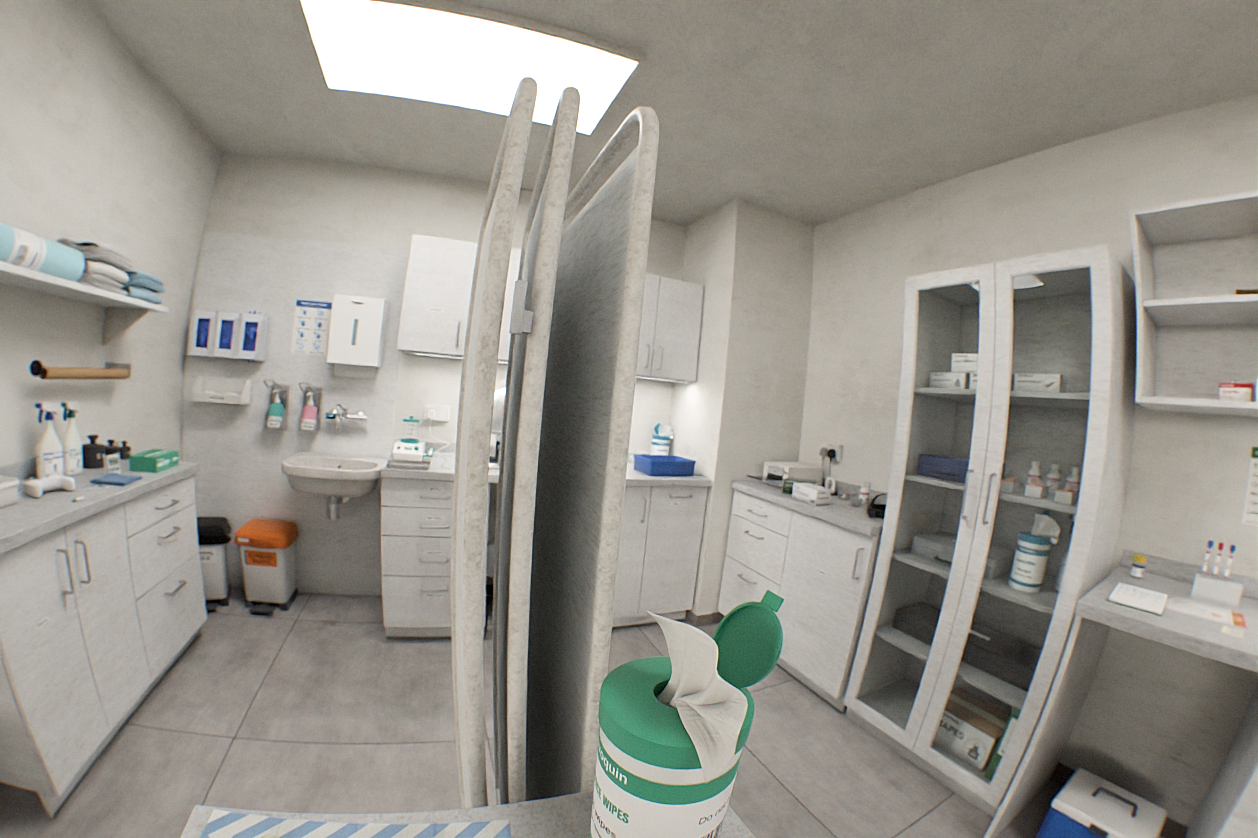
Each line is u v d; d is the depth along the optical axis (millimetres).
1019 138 1333
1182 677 781
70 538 752
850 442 2360
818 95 1436
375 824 289
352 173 2184
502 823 325
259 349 1998
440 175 2383
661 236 2950
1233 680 629
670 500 2442
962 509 1293
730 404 2510
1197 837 442
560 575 641
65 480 842
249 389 2037
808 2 1002
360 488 1997
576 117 426
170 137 1364
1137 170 1008
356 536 2324
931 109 1346
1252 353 708
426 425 2466
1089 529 927
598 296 571
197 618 1440
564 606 613
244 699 1252
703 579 2521
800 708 1738
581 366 615
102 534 897
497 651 893
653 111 466
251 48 1126
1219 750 591
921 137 1537
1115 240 1126
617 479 463
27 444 834
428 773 1185
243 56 1157
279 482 2140
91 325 1132
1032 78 1010
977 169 1641
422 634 2030
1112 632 1043
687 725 267
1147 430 1039
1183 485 908
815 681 1785
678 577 2496
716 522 2526
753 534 2336
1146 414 1045
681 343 2695
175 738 935
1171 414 964
